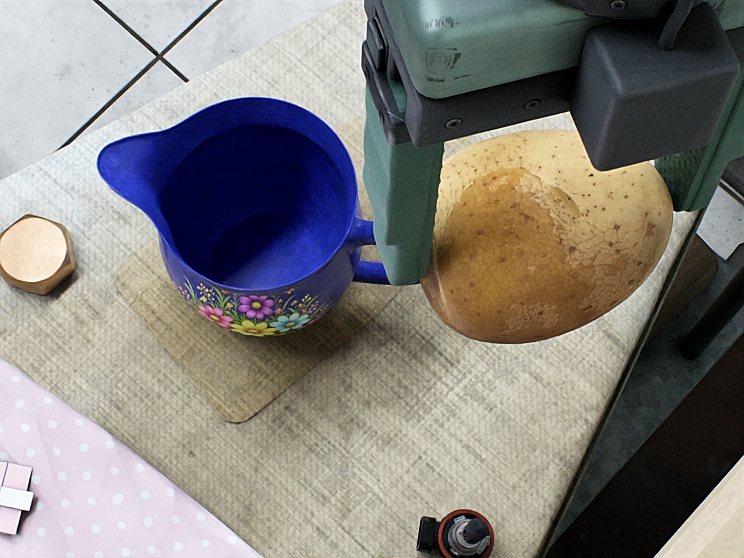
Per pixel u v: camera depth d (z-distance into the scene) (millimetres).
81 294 840
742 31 396
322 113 869
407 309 838
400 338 833
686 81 366
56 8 1895
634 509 1730
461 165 506
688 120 382
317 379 827
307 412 822
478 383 827
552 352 832
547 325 490
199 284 743
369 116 439
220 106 739
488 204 484
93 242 848
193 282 745
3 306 837
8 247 829
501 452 816
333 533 804
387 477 812
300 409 822
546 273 479
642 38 370
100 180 857
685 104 374
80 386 826
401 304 838
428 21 362
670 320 1143
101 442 795
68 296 839
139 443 817
